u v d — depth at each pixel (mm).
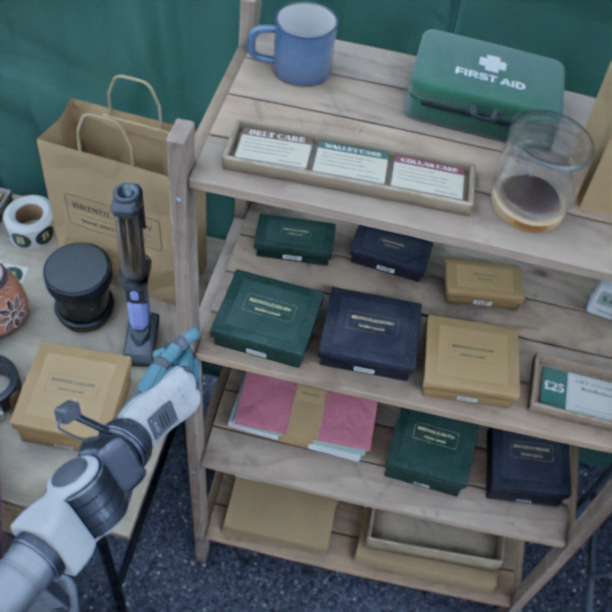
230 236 1425
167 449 1825
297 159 982
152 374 964
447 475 1488
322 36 1032
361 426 1557
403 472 1517
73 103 1315
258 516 1811
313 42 1036
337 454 1565
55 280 1317
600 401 1247
